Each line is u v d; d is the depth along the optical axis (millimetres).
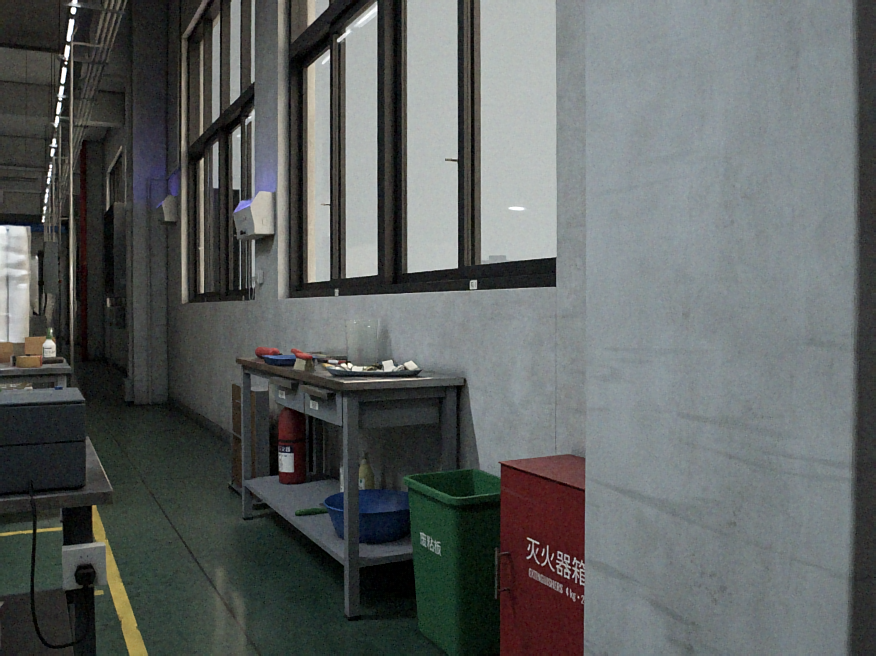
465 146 2957
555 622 1923
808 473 1145
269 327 5027
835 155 1099
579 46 2194
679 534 1378
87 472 1813
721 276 1289
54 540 3510
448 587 2318
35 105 11900
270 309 5002
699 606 1336
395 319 3311
